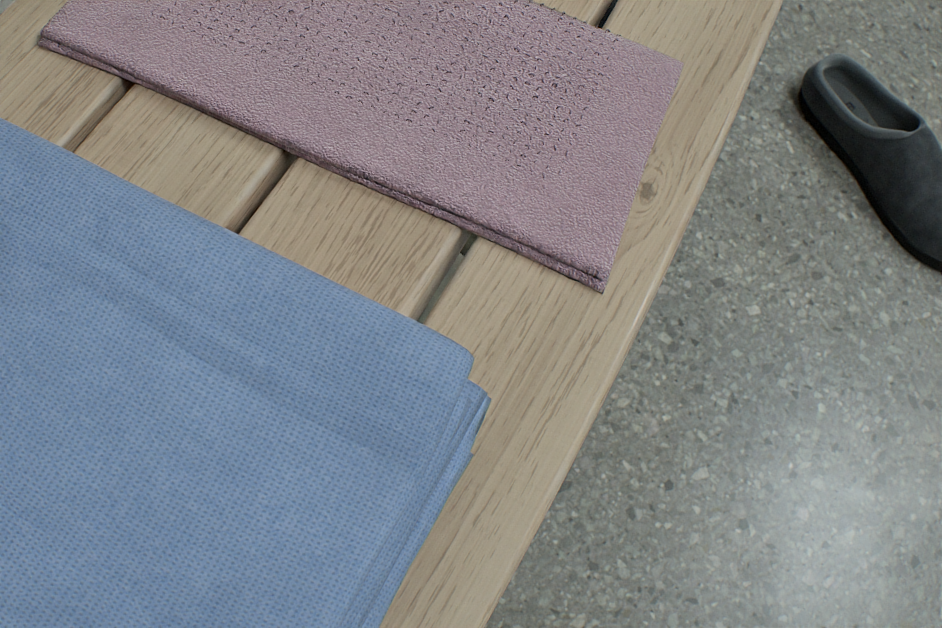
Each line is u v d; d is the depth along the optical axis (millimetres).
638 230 489
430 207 486
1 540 335
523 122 511
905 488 893
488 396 400
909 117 1063
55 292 385
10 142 417
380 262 473
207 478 353
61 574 331
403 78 523
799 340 978
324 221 483
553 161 499
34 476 349
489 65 531
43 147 418
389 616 386
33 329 378
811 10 1231
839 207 1068
